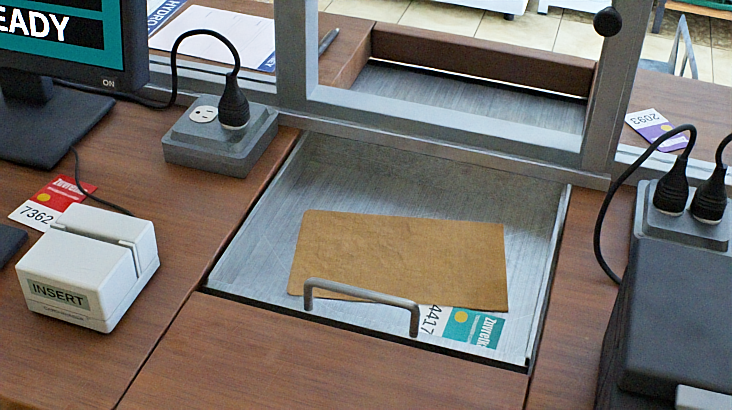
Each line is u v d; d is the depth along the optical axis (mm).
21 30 888
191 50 1144
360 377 714
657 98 1091
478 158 953
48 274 711
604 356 696
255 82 1027
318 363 725
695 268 641
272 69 1108
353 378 713
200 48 1149
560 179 936
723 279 632
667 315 601
